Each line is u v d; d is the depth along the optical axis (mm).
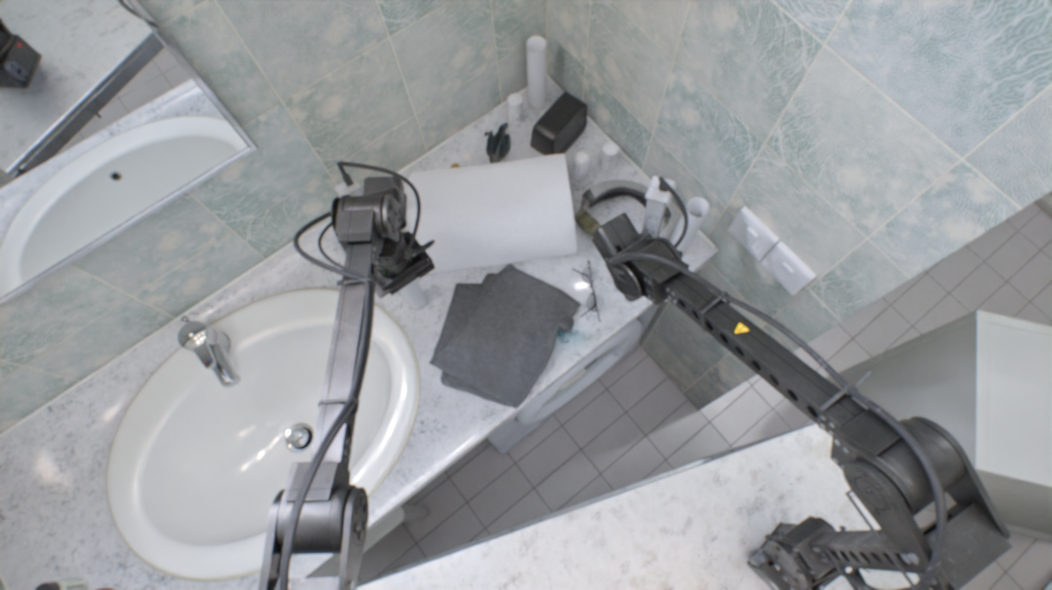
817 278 1004
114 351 1137
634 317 1168
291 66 900
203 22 763
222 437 1197
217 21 773
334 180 1168
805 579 834
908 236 786
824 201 875
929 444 522
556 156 1171
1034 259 2155
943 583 515
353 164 926
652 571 1004
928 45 609
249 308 1172
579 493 1911
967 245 2177
